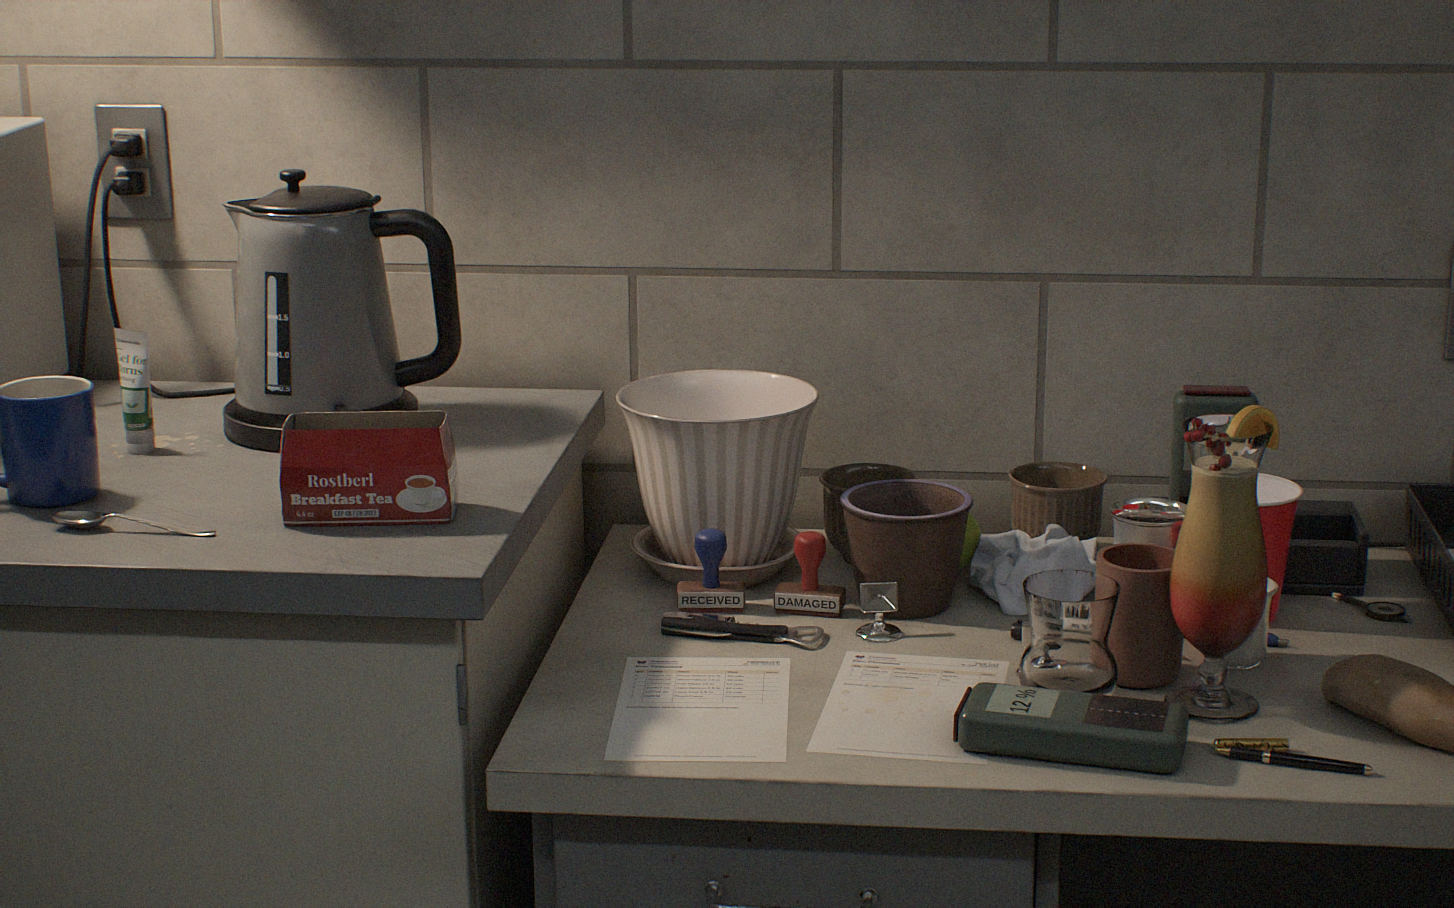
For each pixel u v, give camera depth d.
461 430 2.089
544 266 2.221
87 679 1.782
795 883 1.726
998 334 2.194
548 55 2.160
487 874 1.855
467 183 2.205
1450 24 2.066
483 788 1.832
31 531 1.806
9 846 1.834
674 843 1.727
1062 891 2.330
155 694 1.780
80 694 1.787
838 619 2.001
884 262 2.185
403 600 1.706
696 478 2.026
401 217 2.026
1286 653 1.915
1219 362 2.180
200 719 1.782
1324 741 1.736
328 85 2.191
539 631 2.054
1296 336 2.164
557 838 1.736
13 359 2.127
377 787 1.784
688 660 1.906
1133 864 2.313
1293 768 1.688
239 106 2.206
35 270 2.172
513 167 2.196
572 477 2.204
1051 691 1.745
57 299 2.225
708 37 2.139
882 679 1.863
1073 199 2.148
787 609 2.011
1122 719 1.694
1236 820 1.645
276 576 1.711
